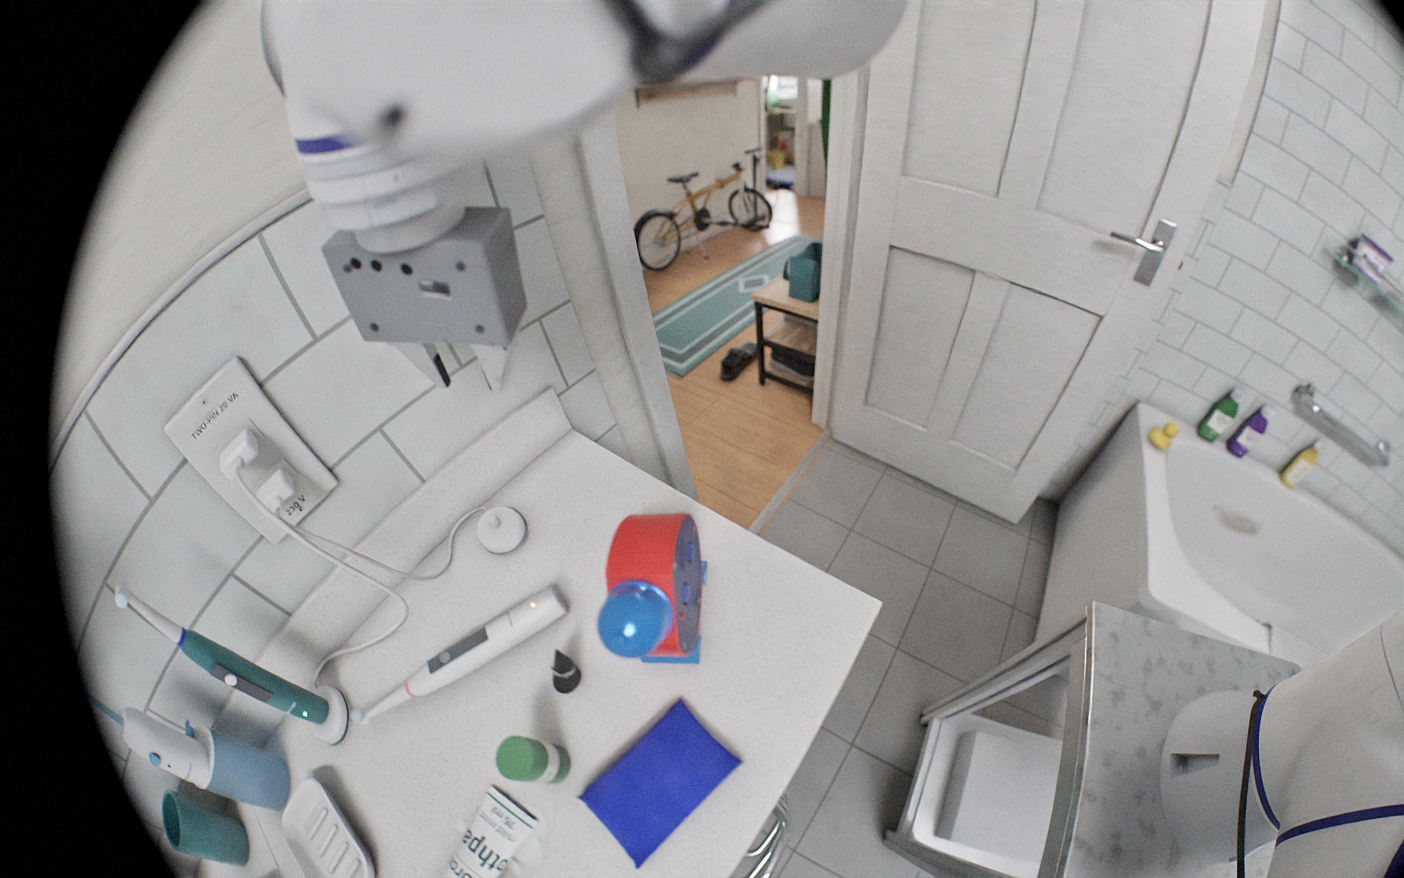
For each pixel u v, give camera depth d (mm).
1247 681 329
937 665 1090
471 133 60
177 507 124
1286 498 838
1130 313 790
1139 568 726
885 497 1492
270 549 212
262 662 200
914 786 780
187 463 131
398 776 223
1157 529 752
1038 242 823
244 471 178
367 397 272
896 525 1411
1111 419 1154
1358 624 733
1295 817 116
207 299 121
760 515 1428
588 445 484
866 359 1331
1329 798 95
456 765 243
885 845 747
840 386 1473
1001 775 696
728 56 116
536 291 389
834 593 366
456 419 363
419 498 343
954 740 832
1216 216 651
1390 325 427
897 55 707
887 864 753
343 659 279
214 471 152
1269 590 986
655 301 2493
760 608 355
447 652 279
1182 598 640
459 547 380
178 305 99
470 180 164
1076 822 272
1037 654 529
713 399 1846
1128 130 572
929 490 1516
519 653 314
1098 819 269
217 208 104
